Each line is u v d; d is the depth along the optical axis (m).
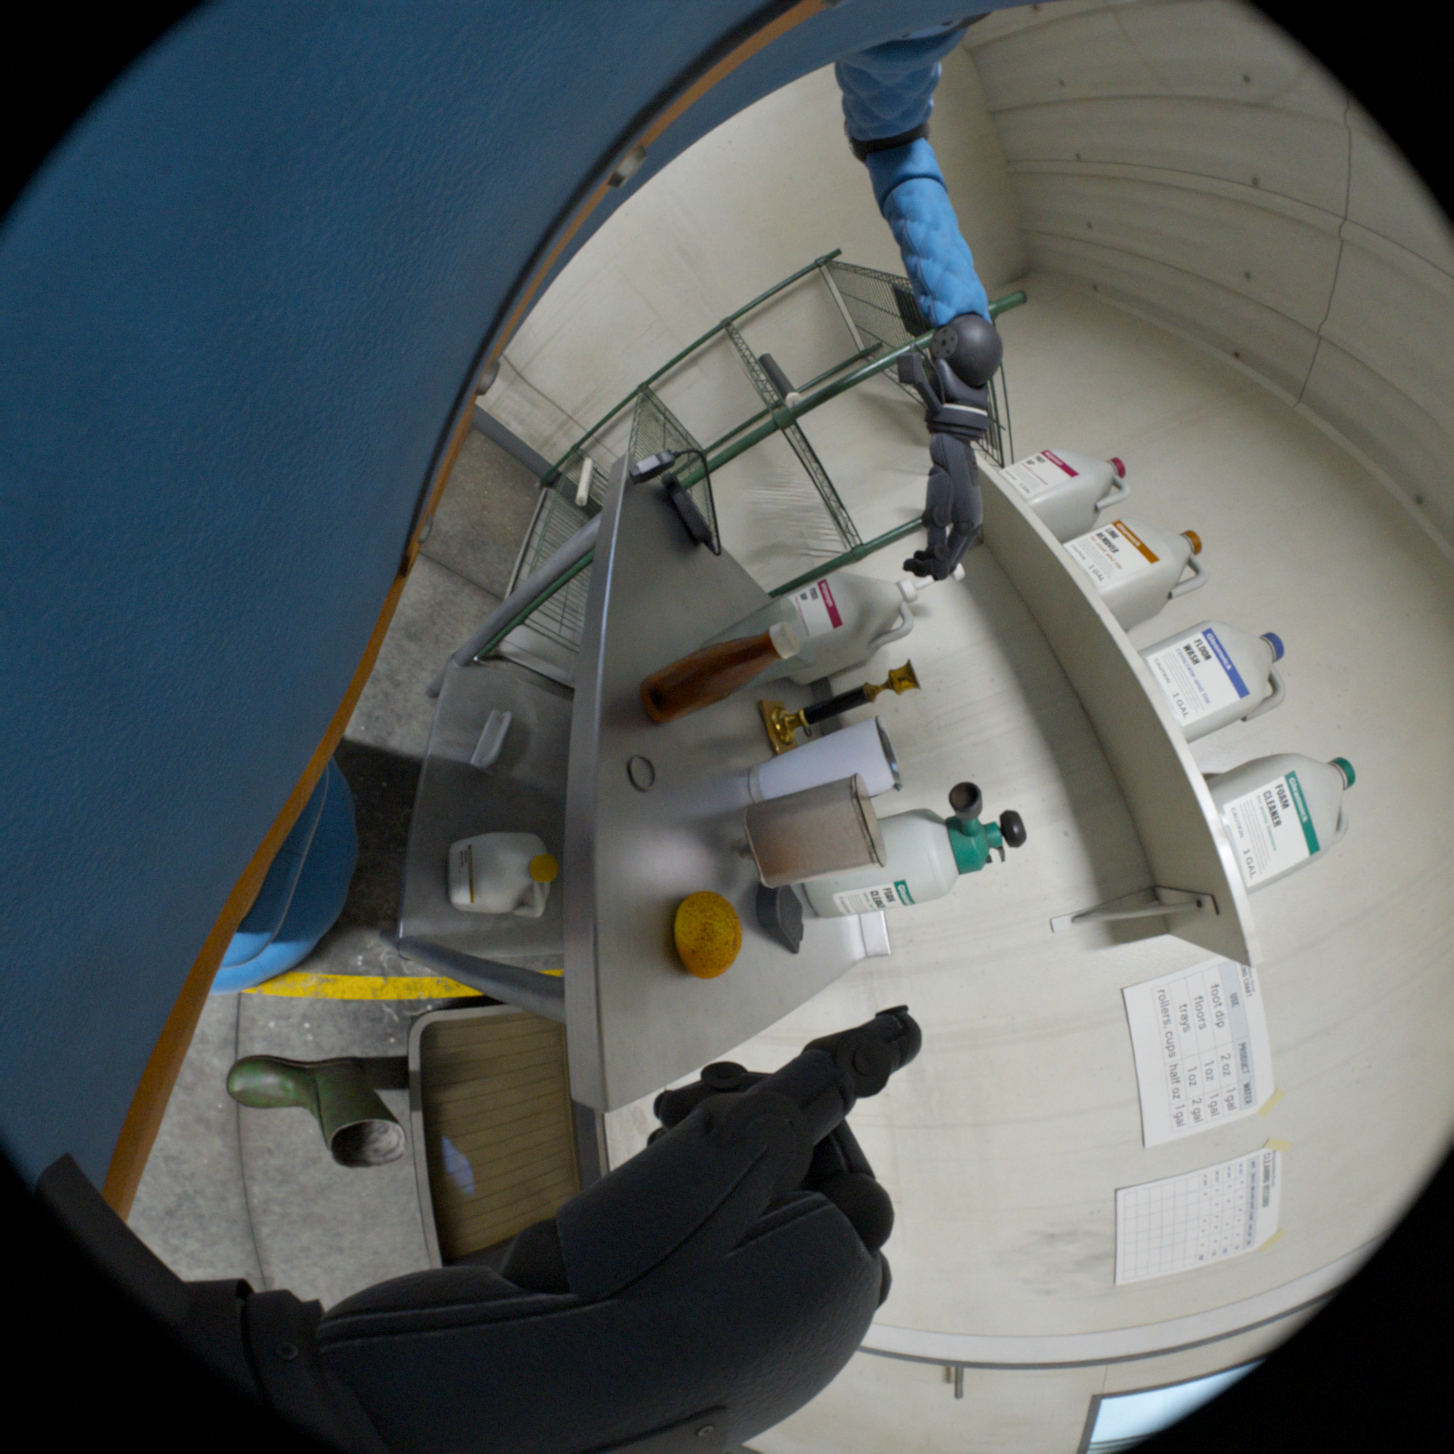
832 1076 0.069
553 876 0.582
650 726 0.369
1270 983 0.213
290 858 0.321
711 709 0.476
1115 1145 0.244
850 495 1.073
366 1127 0.316
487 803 0.796
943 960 0.542
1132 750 0.404
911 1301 0.230
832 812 0.337
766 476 1.350
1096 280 0.696
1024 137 0.469
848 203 0.831
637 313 1.149
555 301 1.055
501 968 0.342
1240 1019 0.222
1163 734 0.316
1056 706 0.587
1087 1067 0.334
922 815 0.466
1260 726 0.346
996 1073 0.408
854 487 1.076
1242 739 0.363
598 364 1.300
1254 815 0.240
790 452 1.328
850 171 0.734
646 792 0.330
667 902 0.297
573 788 0.299
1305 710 0.294
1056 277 0.846
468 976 0.355
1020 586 0.663
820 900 0.483
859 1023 0.567
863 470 1.081
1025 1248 0.214
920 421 1.019
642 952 0.255
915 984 0.549
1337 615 0.268
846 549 1.008
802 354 1.343
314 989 0.464
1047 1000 0.419
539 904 0.565
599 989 0.214
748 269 1.044
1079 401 0.715
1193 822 0.277
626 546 0.449
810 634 0.679
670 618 0.475
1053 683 0.602
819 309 1.180
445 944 0.588
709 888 0.346
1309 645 0.304
